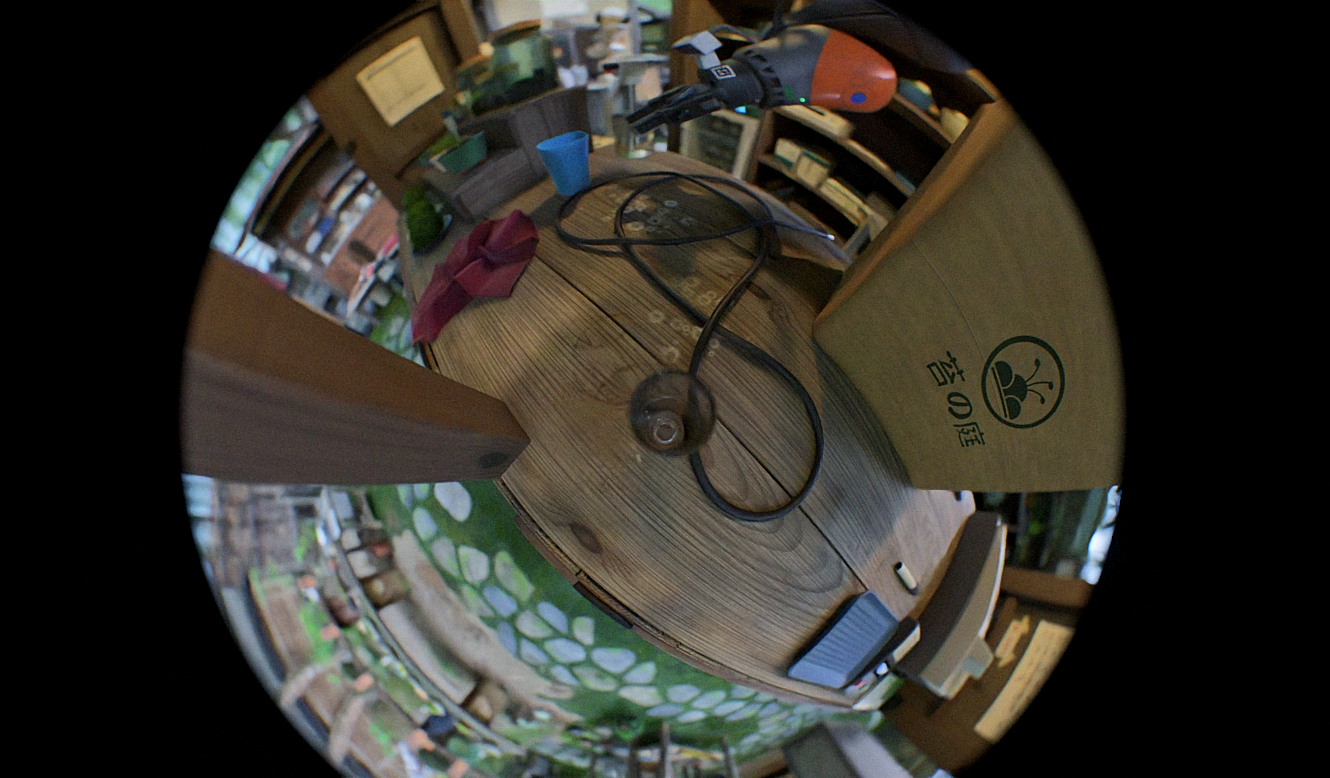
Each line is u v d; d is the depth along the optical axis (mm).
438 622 839
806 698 138
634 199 249
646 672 844
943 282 56
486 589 918
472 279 212
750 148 681
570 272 229
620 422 205
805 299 225
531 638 870
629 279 226
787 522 191
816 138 526
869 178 512
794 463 199
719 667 164
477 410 142
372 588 525
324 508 470
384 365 64
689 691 805
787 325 218
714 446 202
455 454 116
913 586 151
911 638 106
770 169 858
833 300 195
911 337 109
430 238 229
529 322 220
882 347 144
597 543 190
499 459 171
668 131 808
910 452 171
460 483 1009
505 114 114
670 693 804
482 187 209
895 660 104
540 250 236
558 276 228
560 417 206
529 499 196
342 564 378
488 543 964
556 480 198
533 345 216
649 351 216
